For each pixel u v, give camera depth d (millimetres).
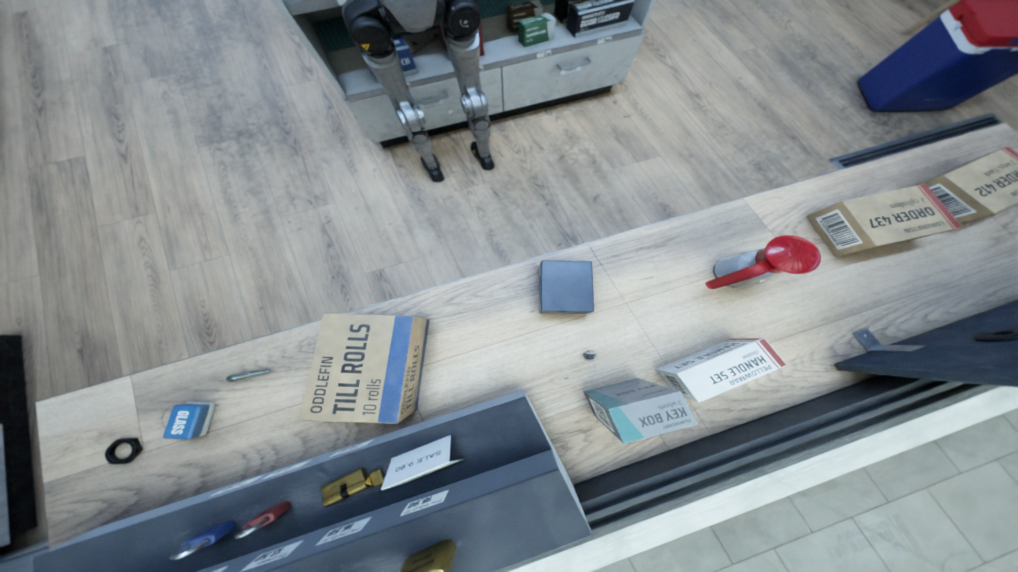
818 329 560
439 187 1371
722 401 525
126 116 1476
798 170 1400
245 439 507
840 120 1478
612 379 535
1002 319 505
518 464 423
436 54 1138
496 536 354
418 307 570
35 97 1507
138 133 1449
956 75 1279
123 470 494
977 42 1143
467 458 438
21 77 1542
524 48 1147
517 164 1405
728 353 475
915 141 1440
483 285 582
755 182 1382
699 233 613
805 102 1508
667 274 589
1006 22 1130
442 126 1409
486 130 1169
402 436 447
